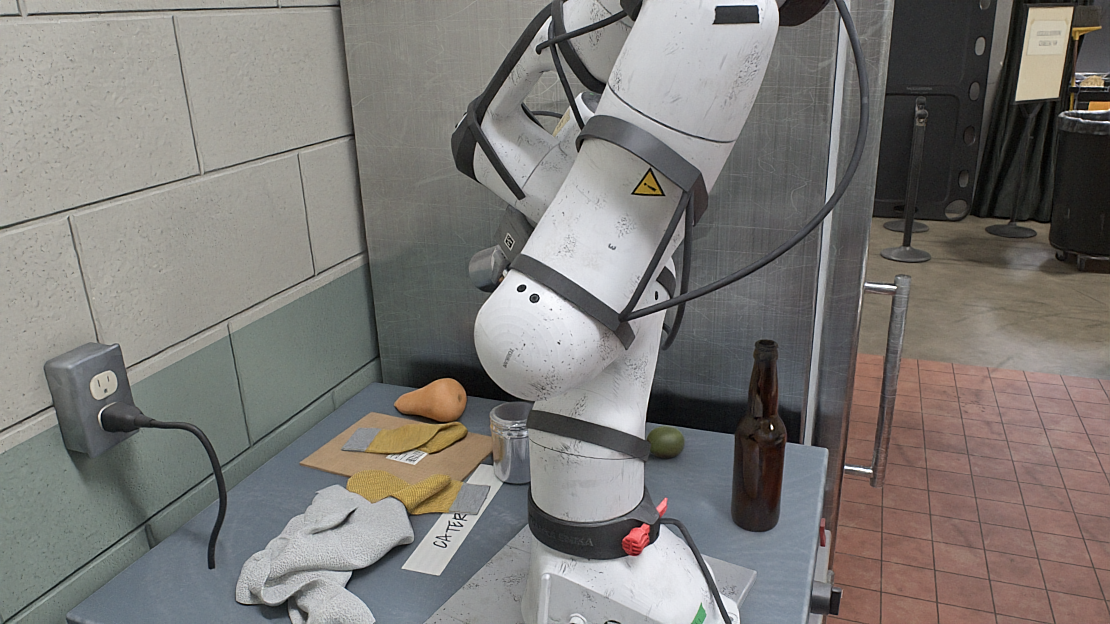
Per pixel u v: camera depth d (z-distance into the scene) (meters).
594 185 0.628
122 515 1.000
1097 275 4.951
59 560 0.922
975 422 3.288
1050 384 3.586
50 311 0.882
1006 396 3.492
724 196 1.148
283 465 1.156
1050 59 5.471
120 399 0.927
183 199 1.043
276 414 1.260
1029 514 2.693
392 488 1.082
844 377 1.177
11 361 0.845
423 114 1.267
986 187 6.229
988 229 5.917
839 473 1.233
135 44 0.950
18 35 0.816
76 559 0.943
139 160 0.973
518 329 0.622
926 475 2.936
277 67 1.183
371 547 0.926
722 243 1.172
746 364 1.223
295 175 1.245
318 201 1.305
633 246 0.632
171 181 1.022
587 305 0.626
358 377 1.463
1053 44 5.433
